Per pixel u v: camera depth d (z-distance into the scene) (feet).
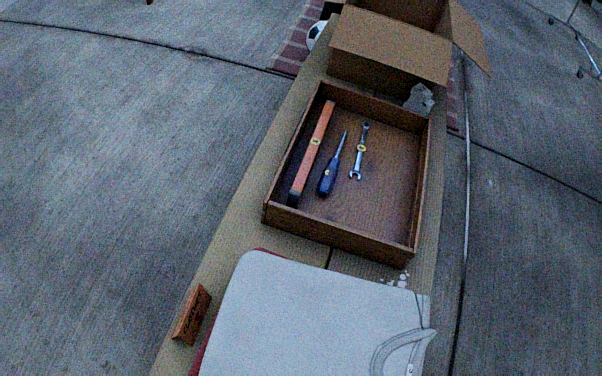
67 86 5.078
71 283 3.426
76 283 3.437
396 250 2.274
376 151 2.982
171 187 4.273
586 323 3.779
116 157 4.418
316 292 1.935
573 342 3.612
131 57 5.598
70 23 6.157
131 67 5.447
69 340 3.082
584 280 4.181
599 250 4.533
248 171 2.758
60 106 4.820
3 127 4.473
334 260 2.433
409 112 3.005
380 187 2.777
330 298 1.926
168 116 4.909
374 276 2.398
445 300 3.858
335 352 1.777
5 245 3.496
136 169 4.354
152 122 4.816
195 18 6.447
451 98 5.925
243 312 1.834
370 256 2.417
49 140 4.440
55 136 4.491
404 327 1.885
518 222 4.625
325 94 3.152
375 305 1.930
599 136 6.406
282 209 2.315
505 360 3.470
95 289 3.443
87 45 5.732
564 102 6.843
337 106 3.211
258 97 5.315
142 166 4.390
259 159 2.834
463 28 3.172
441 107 3.513
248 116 5.070
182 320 1.918
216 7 6.760
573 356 3.496
